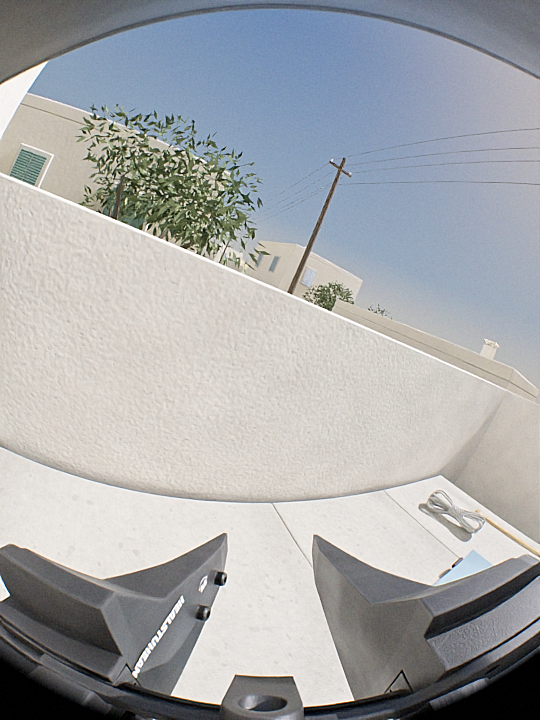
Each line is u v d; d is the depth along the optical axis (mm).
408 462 866
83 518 326
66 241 374
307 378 588
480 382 975
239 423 550
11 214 325
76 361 411
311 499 699
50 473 376
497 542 478
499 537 506
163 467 506
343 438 677
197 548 66
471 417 1030
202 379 502
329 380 612
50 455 408
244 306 506
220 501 579
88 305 406
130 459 476
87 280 399
